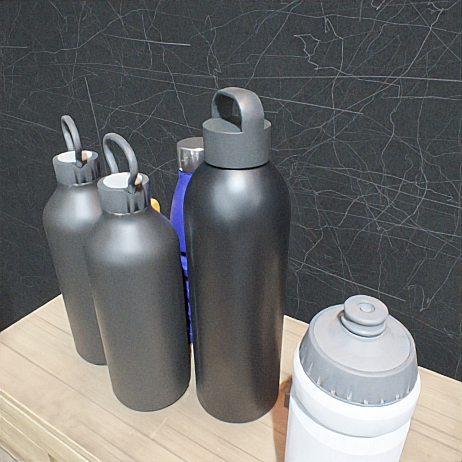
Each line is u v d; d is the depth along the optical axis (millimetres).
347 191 462
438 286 449
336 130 440
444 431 380
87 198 372
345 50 403
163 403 394
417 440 372
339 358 221
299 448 258
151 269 322
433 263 441
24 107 737
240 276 305
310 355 233
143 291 328
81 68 616
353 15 387
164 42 516
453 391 419
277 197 293
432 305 462
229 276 305
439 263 438
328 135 448
